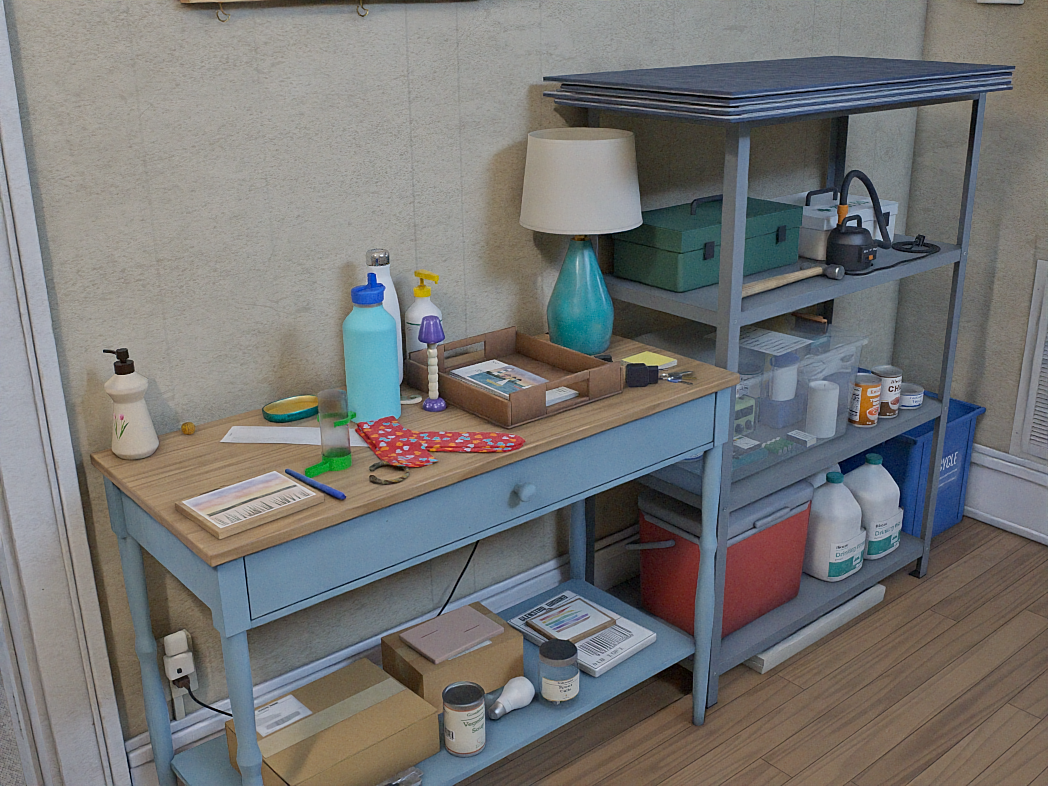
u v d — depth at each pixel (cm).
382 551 166.1
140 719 199.4
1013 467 312.0
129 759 198.0
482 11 207.6
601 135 220.5
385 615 231.3
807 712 240.7
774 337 249.8
